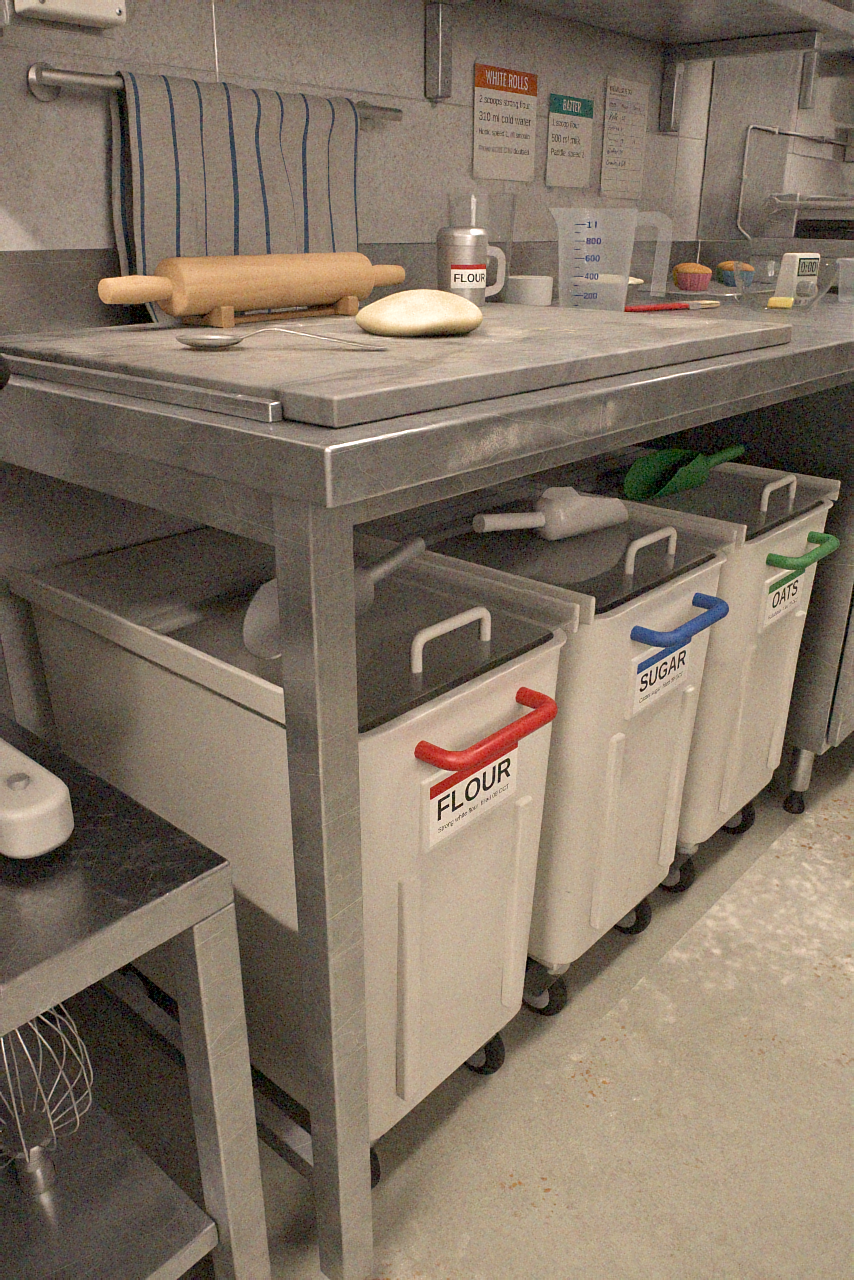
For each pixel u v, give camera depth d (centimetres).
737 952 149.6
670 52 192.2
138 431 72.9
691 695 130.0
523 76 164.1
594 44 176.5
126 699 104.4
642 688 118.1
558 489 130.5
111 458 80.0
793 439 162.0
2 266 107.4
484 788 97.1
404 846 90.7
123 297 97.8
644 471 150.0
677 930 154.4
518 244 172.5
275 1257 104.5
